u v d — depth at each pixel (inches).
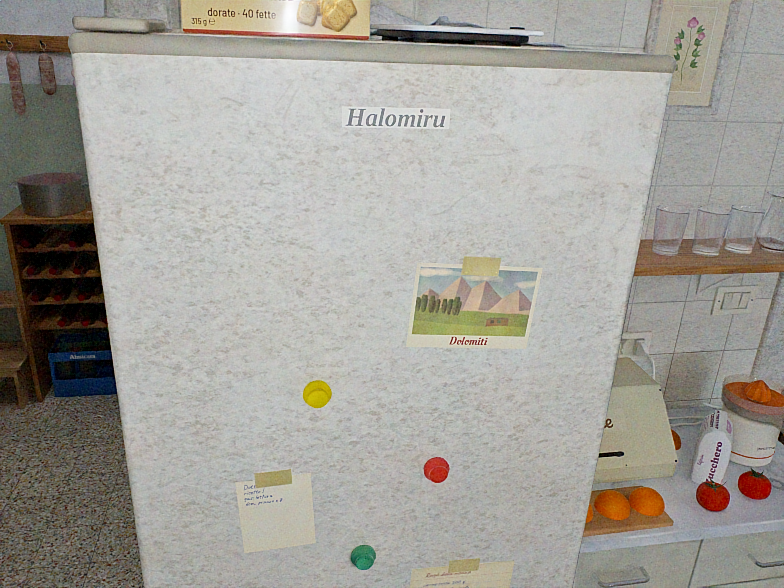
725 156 60.08
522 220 28.13
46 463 111.49
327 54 24.08
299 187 25.83
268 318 27.71
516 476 33.53
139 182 24.65
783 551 56.70
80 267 120.81
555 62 25.73
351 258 27.36
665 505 55.40
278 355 28.45
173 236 25.66
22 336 128.52
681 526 53.05
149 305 26.54
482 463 32.80
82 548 93.89
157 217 25.26
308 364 28.89
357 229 26.93
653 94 27.03
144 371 27.60
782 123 59.86
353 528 32.88
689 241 61.60
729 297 65.83
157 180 24.74
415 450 31.74
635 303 64.44
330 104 24.84
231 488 30.64
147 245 25.60
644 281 63.65
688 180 60.33
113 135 23.85
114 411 127.21
